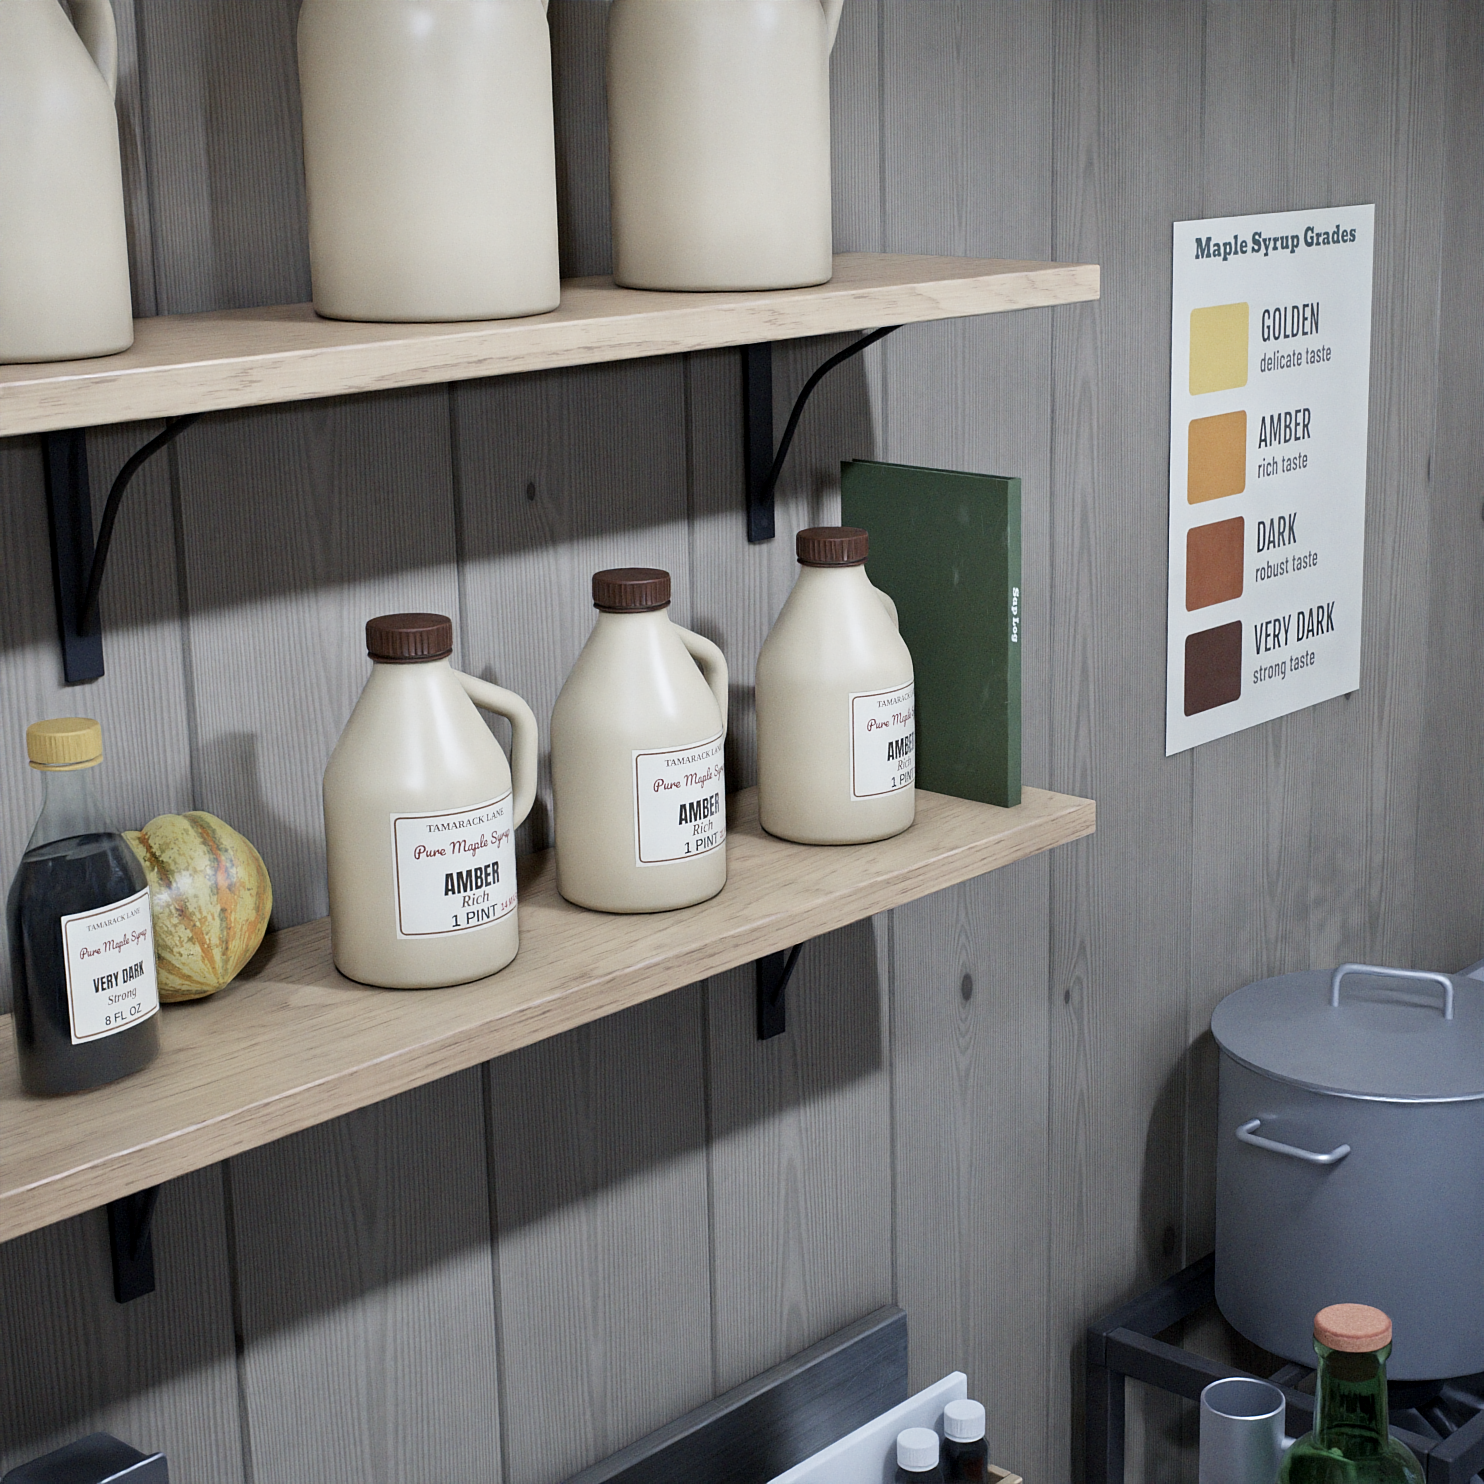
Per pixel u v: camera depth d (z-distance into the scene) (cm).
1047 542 197.4
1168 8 199.3
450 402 152.1
